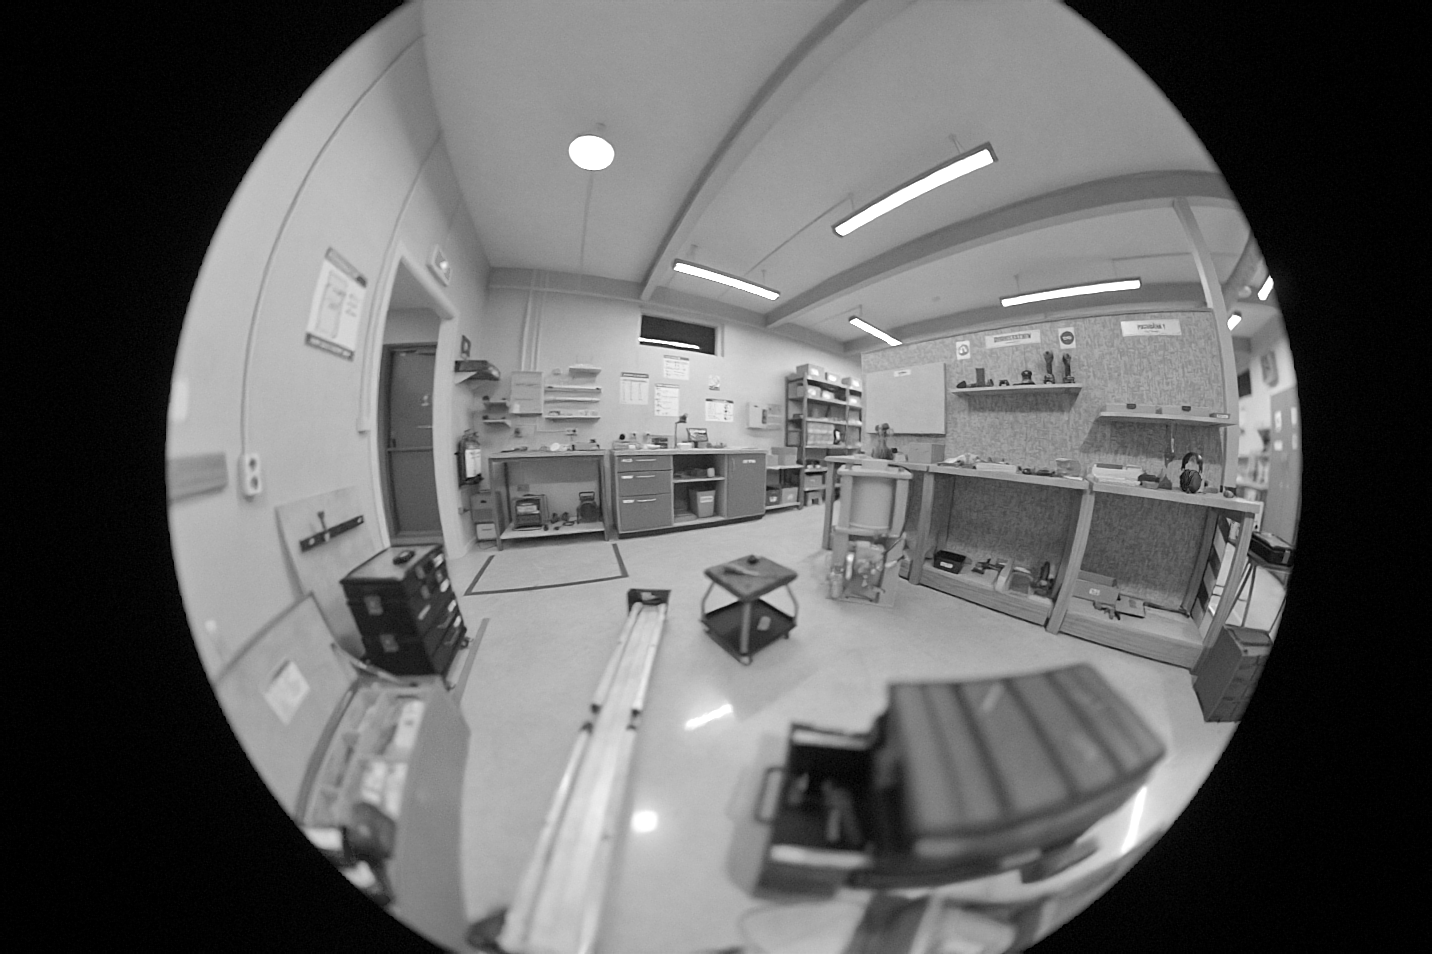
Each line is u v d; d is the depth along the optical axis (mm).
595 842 292
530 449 2511
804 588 1794
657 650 1163
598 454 2427
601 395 2921
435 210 854
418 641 562
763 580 1169
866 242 2076
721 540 2740
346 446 605
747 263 2632
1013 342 1409
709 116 956
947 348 1870
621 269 2626
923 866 137
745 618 1073
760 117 845
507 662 890
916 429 2144
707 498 3182
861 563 1466
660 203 1703
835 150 1149
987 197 1142
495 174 1024
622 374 3013
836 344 4833
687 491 3562
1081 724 186
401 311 1595
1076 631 780
